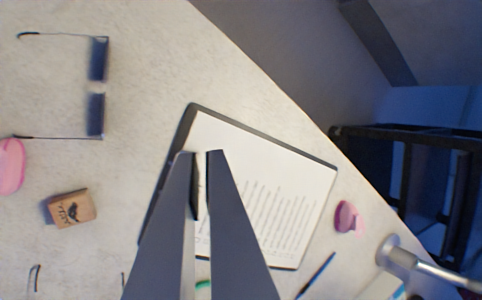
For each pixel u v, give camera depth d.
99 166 0.322
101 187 0.326
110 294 0.348
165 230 0.091
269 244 0.453
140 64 0.325
